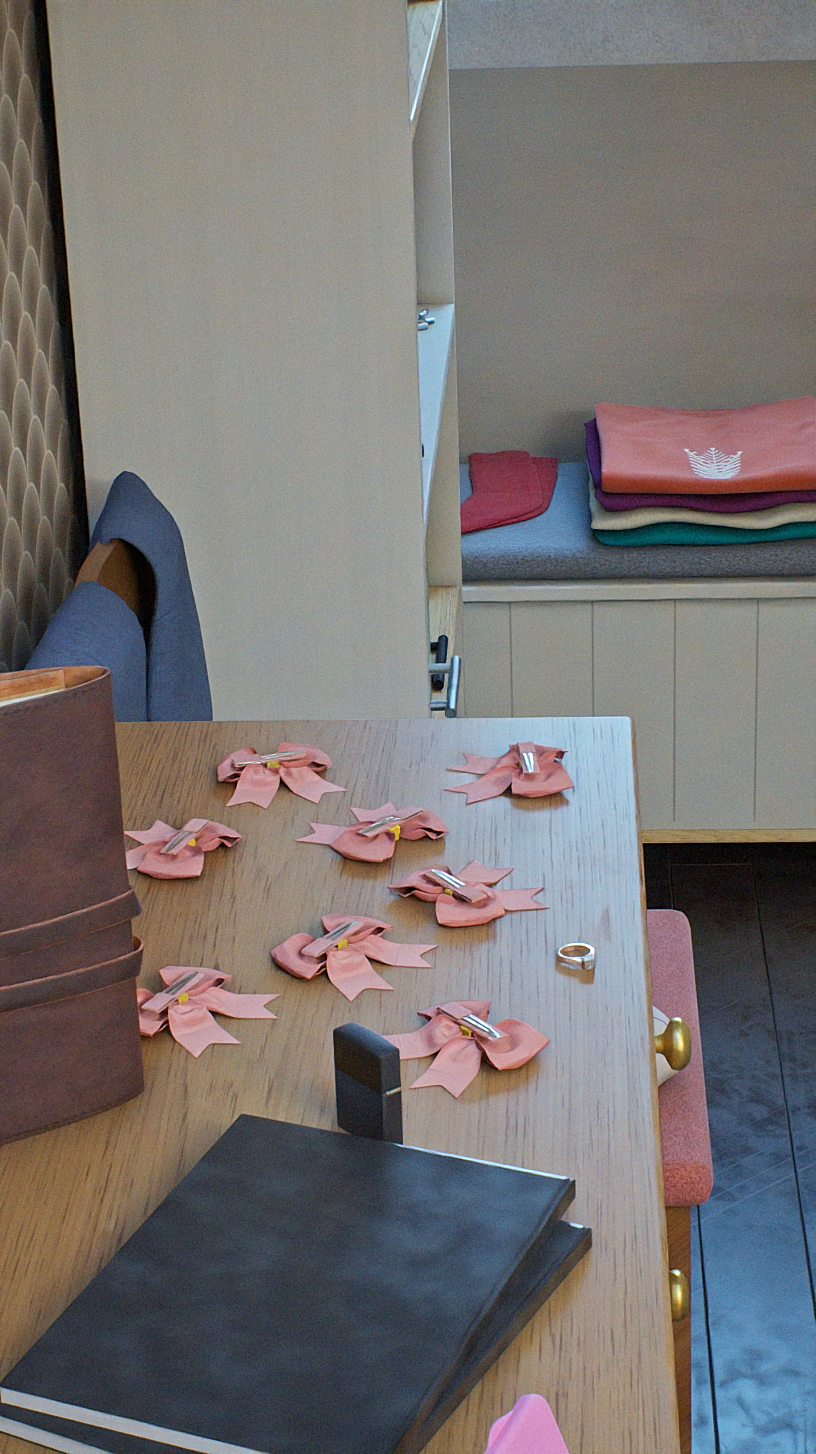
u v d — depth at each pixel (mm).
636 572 3378
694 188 3661
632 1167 1324
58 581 2439
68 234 2396
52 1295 1244
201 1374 1156
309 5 2309
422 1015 1456
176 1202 1276
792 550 3359
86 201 2384
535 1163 1330
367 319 2410
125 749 1802
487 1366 1181
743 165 3646
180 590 2294
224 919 1576
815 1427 2544
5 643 2208
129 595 2278
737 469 3375
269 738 1810
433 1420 1140
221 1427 1123
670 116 3626
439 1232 1246
